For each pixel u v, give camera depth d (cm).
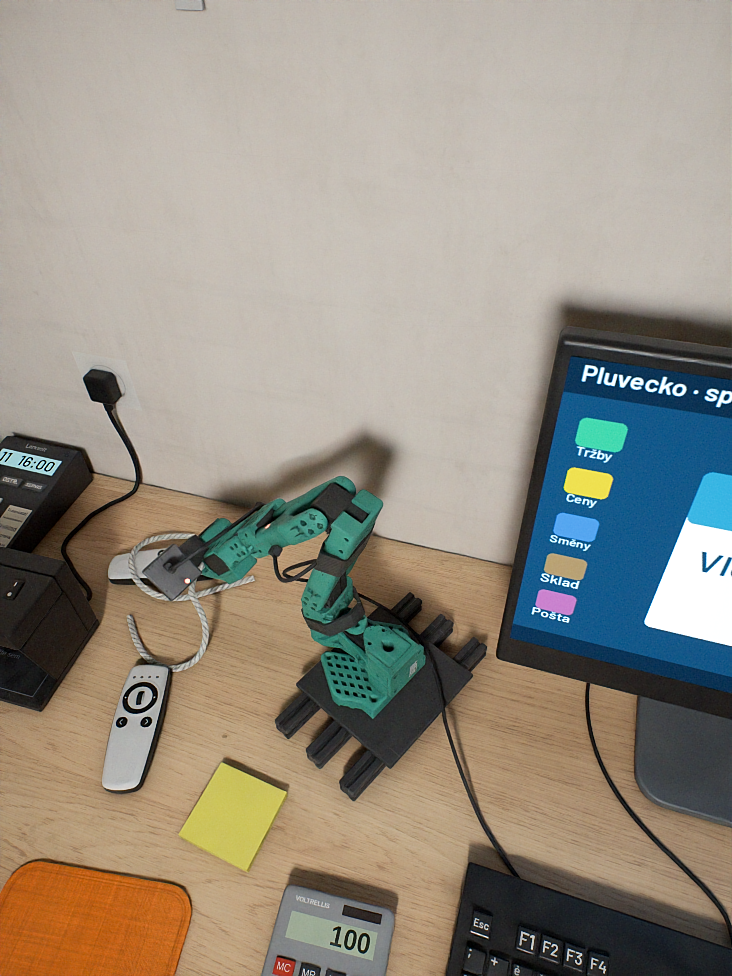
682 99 47.3
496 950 55.8
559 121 50.6
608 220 54.4
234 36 53.5
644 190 52.0
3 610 68.8
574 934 56.2
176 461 93.9
